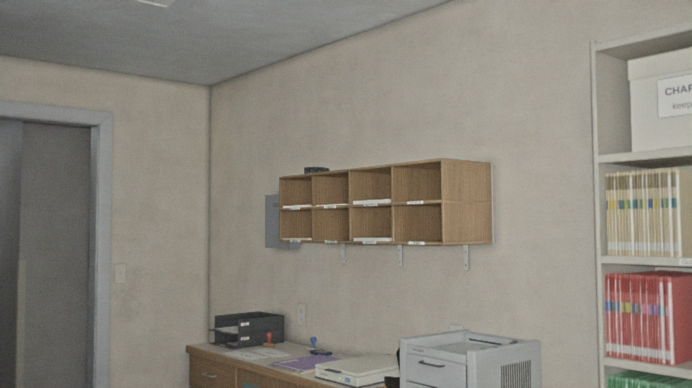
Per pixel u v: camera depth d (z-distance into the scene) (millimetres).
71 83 3930
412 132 3019
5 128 5377
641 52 1971
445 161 2482
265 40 3441
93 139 4069
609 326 1918
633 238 1859
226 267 4263
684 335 1826
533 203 2512
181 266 4320
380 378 2663
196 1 2852
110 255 4028
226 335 3716
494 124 2665
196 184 4418
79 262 5191
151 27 3211
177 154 4341
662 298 1805
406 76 3061
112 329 4013
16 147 5088
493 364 2204
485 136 2698
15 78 3735
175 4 2888
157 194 4239
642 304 1838
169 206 4287
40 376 4968
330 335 3423
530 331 2503
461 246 2775
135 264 4124
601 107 1962
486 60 2708
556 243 2431
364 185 2932
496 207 2644
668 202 1799
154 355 4174
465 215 2539
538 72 2515
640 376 1898
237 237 4170
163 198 4264
